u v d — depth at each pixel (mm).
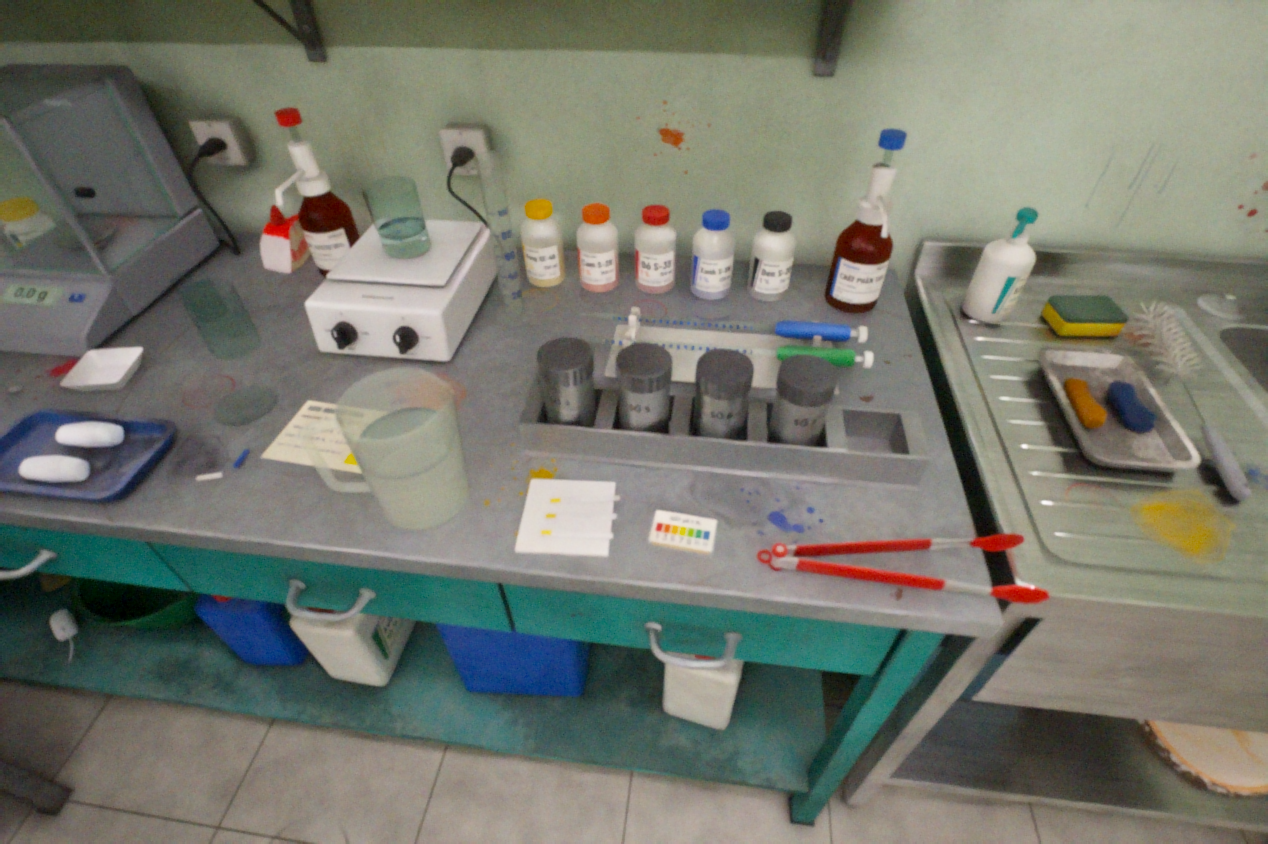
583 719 1202
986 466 755
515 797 1272
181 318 996
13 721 1383
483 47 923
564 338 731
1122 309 1000
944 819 1235
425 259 922
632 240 1110
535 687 1198
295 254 1083
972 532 688
